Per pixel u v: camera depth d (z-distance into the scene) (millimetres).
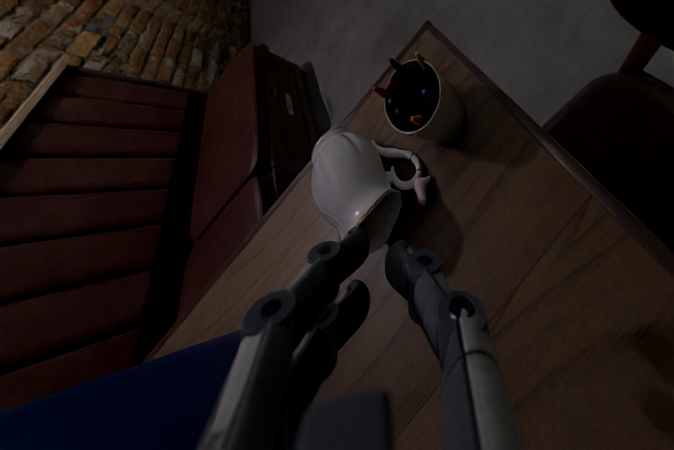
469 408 65
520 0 1115
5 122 931
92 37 1504
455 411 66
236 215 804
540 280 185
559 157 213
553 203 201
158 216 908
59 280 678
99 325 666
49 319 627
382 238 245
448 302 98
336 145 262
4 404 526
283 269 305
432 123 218
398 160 291
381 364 212
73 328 639
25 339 590
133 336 688
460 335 84
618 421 143
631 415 142
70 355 612
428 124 214
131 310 716
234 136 1030
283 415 79
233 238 758
